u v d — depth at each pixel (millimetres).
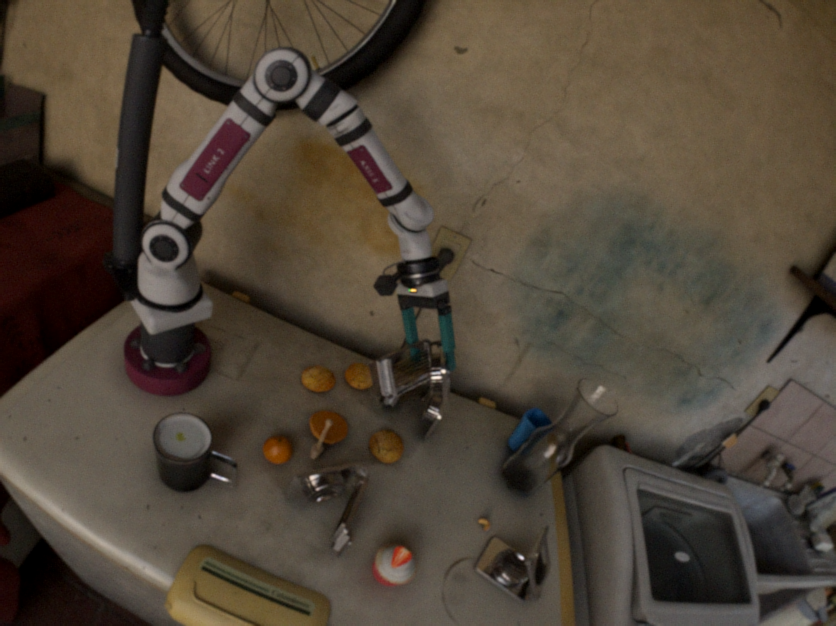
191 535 470
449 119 785
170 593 391
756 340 866
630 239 826
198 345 699
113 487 470
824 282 679
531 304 946
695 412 1007
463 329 1013
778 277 777
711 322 872
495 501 723
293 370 828
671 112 682
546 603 556
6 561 555
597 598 606
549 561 584
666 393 995
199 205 514
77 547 488
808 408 912
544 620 526
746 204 725
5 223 723
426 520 640
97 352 643
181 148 914
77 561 592
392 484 682
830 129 583
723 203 738
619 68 668
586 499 820
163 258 534
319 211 933
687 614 524
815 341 822
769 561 944
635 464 833
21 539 710
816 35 497
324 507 596
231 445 623
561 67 693
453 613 506
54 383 547
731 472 1083
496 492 743
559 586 591
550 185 809
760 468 1059
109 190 1012
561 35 663
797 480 1063
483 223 876
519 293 939
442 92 761
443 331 619
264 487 585
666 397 1001
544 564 589
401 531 607
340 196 906
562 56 682
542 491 781
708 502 788
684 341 912
